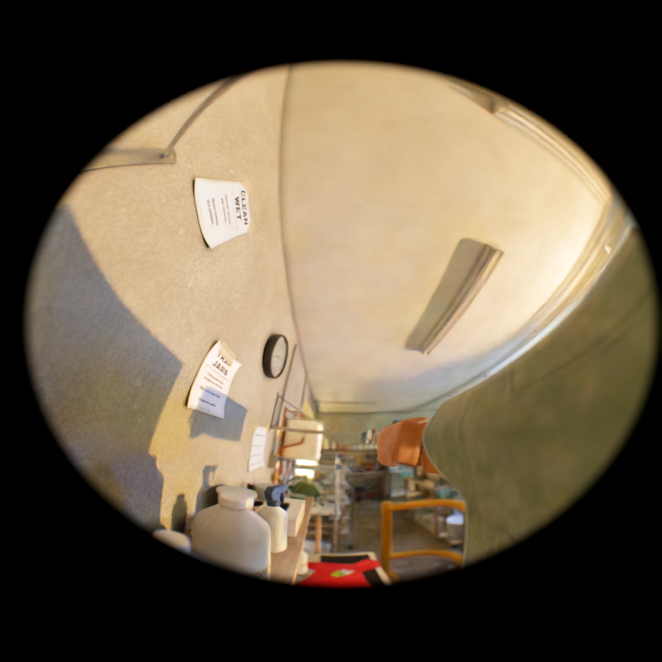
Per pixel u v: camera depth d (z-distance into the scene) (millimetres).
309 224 768
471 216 653
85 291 80
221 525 63
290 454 912
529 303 1091
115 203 74
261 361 751
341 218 742
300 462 2879
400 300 1167
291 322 1285
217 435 362
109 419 93
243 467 446
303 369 1979
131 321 165
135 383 162
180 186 168
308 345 1636
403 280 1034
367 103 232
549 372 78
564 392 56
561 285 873
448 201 613
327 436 3749
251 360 646
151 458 132
